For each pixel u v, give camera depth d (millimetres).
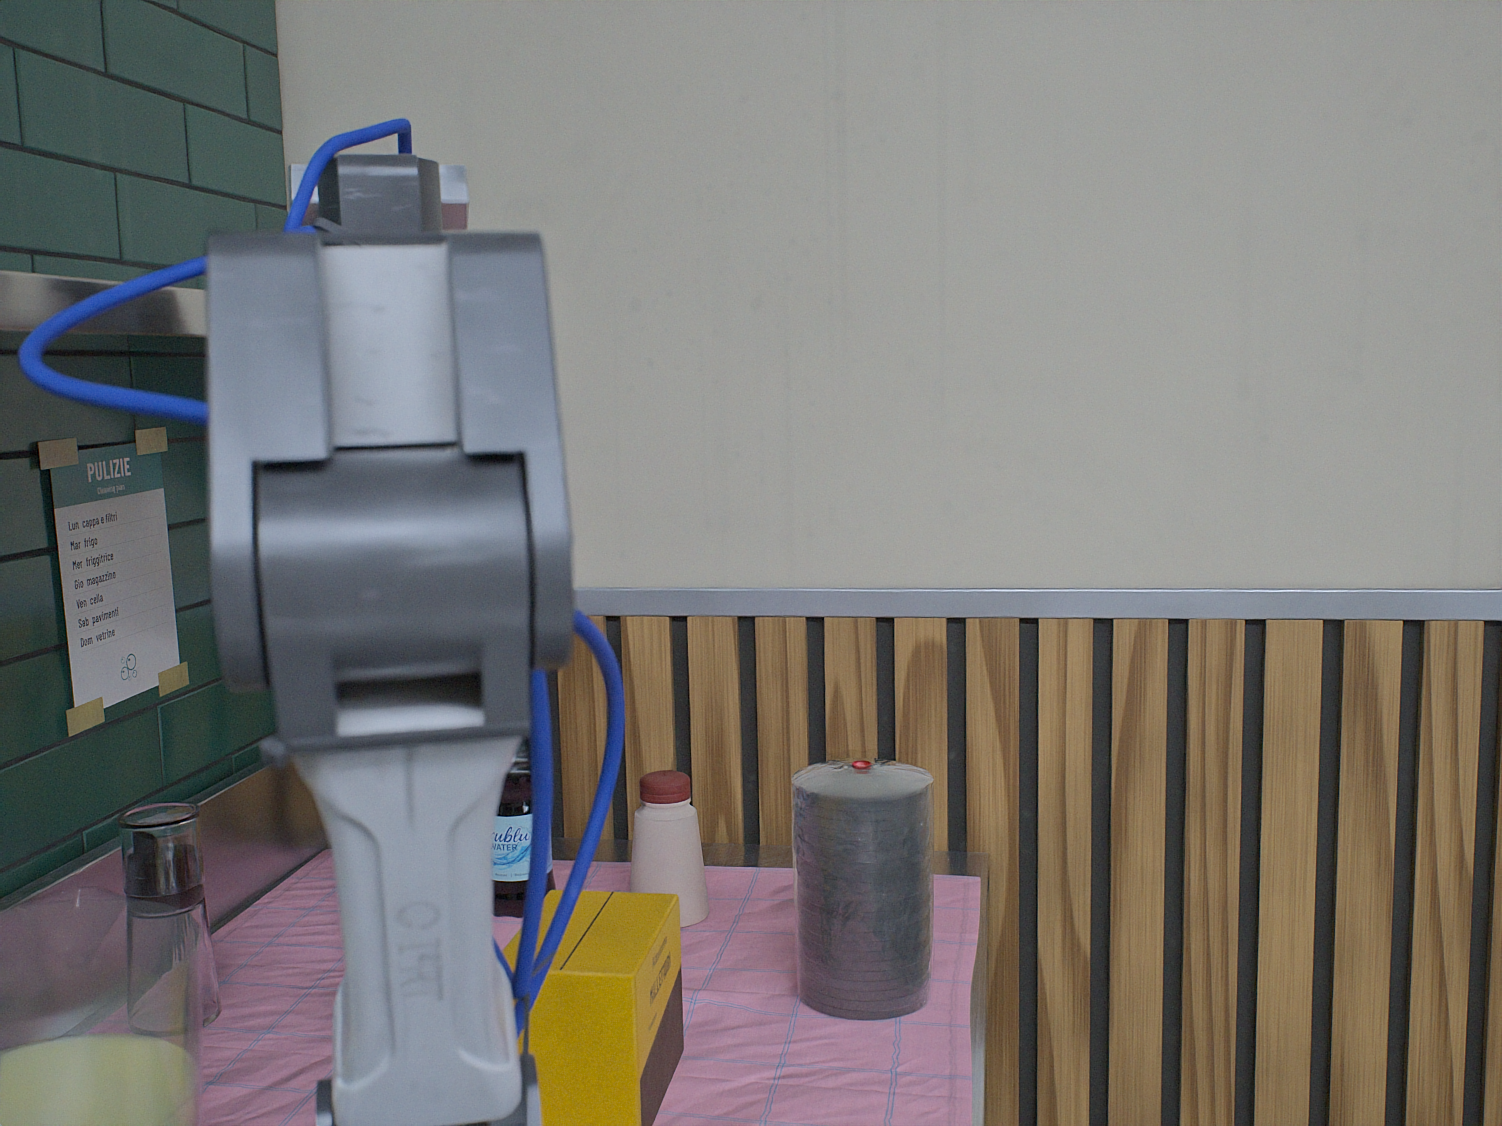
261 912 1135
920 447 1215
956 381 1202
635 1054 757
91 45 1006
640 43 1213
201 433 1144
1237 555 1179
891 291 1202
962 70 1168
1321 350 1146
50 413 962
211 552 358
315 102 1273
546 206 1247
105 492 1015
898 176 1188
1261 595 1174
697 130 1214
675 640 1283
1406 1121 1209
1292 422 1157
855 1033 900
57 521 963
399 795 412
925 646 1231
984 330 1192
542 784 513
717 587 1263
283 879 1212
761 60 1196
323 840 1288
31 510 943
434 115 1254
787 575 1251
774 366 1228
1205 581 1186
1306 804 1189
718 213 1220
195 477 1135
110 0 1027
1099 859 1238
